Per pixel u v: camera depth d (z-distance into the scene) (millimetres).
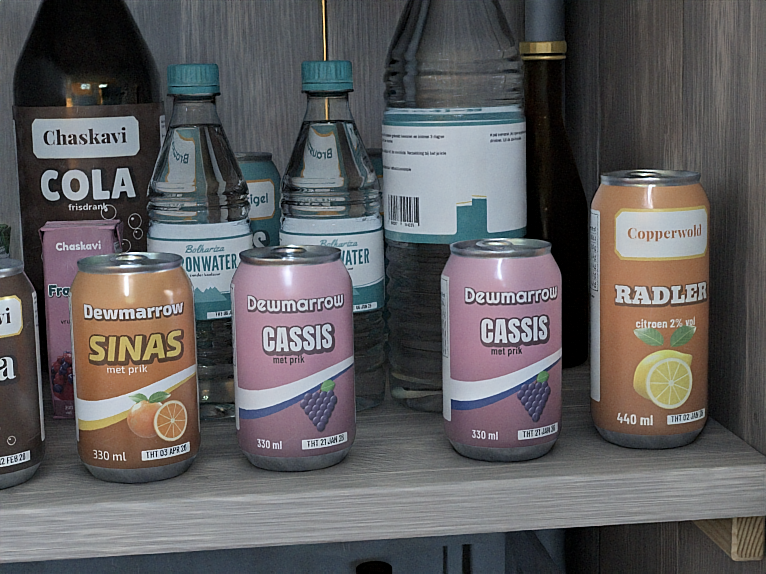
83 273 769
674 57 936
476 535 1087
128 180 1010
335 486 765
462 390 797
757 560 829
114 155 1003
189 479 783
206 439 864
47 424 908
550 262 796
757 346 815
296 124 1197
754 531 809
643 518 781
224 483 775
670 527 985
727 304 859
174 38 1175
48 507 742
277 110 1194
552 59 1008
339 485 767
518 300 781
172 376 771
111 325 757
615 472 779
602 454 814
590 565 1202
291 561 1075
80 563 1053
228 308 897
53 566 1051
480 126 877
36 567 1050
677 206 793
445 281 800
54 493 764
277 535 758
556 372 802
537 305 785
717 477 783
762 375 809
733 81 833
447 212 884
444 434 863
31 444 776
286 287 770
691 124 908
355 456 821
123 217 1012
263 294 772
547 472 782
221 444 852
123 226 1012
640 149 1017
